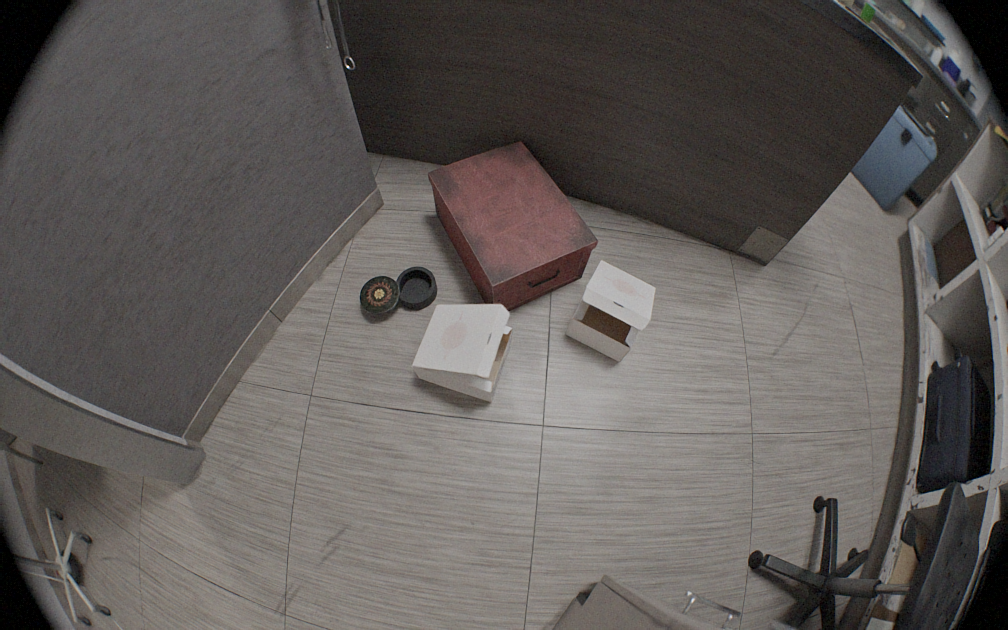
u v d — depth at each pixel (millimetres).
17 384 254
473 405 976
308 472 888
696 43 641
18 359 272
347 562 808
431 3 729
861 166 1390
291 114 699
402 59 906
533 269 919
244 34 469
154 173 472
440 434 945
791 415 977
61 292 359
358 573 799
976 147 582
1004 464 310
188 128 491
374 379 991
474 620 769
